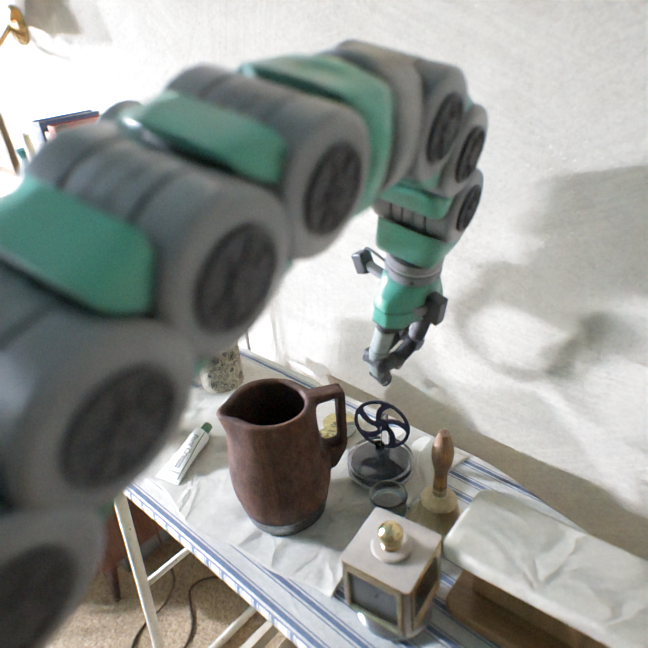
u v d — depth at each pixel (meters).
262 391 0.752
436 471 0.683
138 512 1.612
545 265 0.749
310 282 1.083
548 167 0.694
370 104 0.307
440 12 0.704
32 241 0.221
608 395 0.768
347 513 0.773
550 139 0.679
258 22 0.903
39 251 0.217
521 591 0.544
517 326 0.816
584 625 0.514
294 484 0.701
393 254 0.568
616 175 0.648
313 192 0.272
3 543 0.197
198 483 0.843
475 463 0.834
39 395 0.189
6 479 0.194
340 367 1.131
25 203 0.232
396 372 1.027
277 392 0.756
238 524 0.772
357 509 0.777
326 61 0.322
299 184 0.265
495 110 0.708
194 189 0.227
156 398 0.233
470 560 0.571
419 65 0.373
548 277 0.753
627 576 0.544
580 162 0.667
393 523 0.598
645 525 0.816
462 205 0.511
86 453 0.210
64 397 0.193
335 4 0.797
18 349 0.198
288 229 0.272
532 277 0.768
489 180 0.751
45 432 0.193
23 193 0.236
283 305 1.172
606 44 0.604
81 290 0.206
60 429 0.198
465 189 0.502
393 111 0.328
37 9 1.328
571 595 0.532
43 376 0.191
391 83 0.335
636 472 0.789
